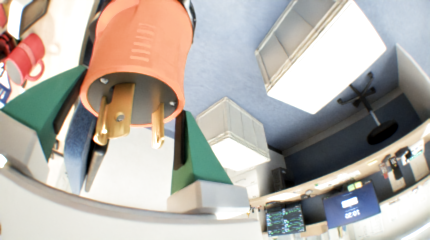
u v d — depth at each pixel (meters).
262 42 1.038
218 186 0.062
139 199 1.218
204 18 0.904
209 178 0.066
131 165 1.316
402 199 3.214
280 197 1.498
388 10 0.727
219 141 1.250
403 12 0.685
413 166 0.995
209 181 0.062
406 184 0.999
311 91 0.847
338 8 0.504
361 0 0.734
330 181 1.206
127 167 1.282
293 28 0.773
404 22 0.752
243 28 0.969
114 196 1.087
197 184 0.057
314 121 1.818
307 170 1.973
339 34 0.573
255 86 1.369
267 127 1.860
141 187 1.283
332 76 0.761
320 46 0.628
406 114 1.208
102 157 0.185
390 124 0.956
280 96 0.872
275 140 2.109
